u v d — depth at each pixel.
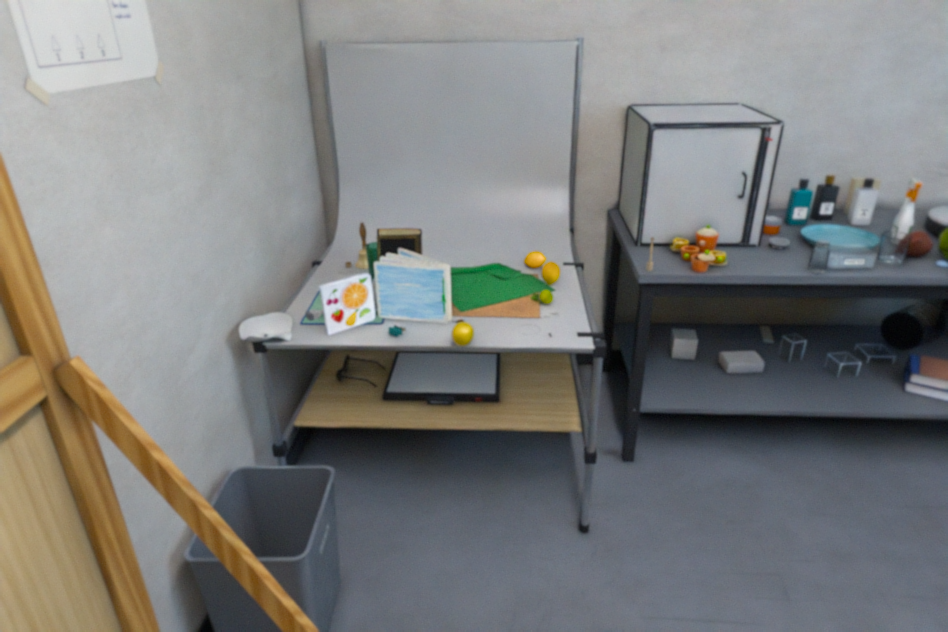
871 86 2.431
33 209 1.077
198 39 1.635
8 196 0.915
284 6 2.251
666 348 2.654
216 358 1.747
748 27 2.363
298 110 2.404
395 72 2.403
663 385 2.398
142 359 1.396
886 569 1.922
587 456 1.918
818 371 2.477
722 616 1.778
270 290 2.136
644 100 2.491
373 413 2.113
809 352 2.610
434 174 2.561
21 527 0.975
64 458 1.050
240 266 1.896
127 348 1.341
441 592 1.858
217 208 1.744
